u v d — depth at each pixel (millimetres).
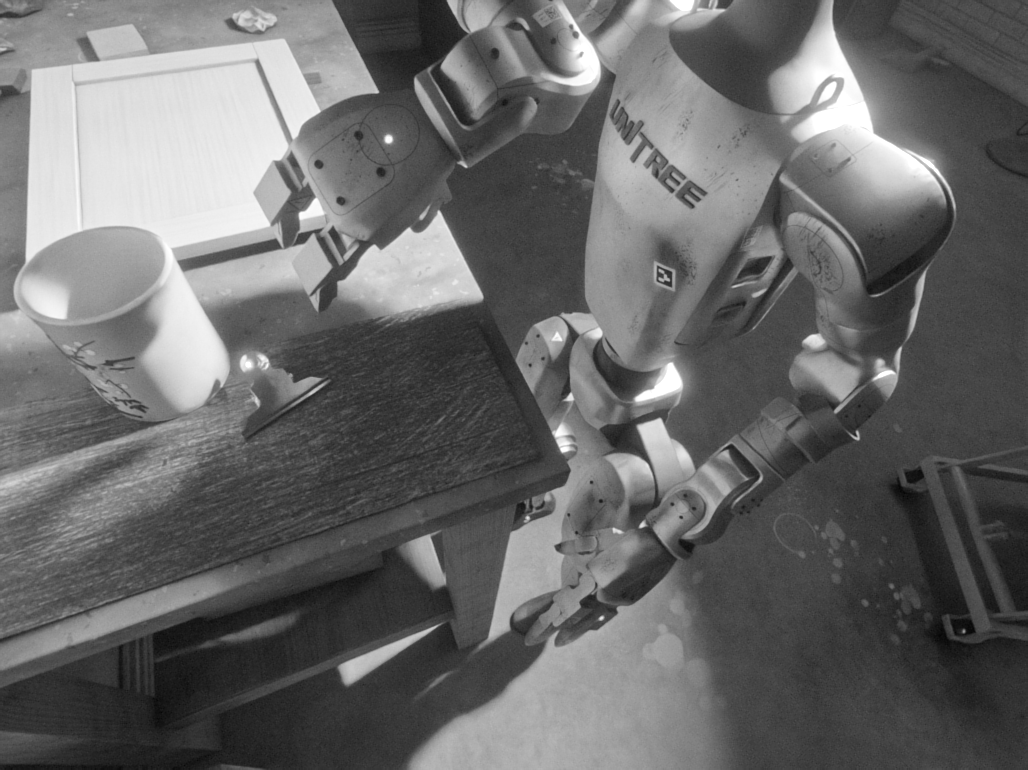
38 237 584
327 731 1084
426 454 503
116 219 616
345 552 455
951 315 1891
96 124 719
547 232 2008
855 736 1138
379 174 321
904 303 378
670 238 435
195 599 422
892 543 1391
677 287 462
